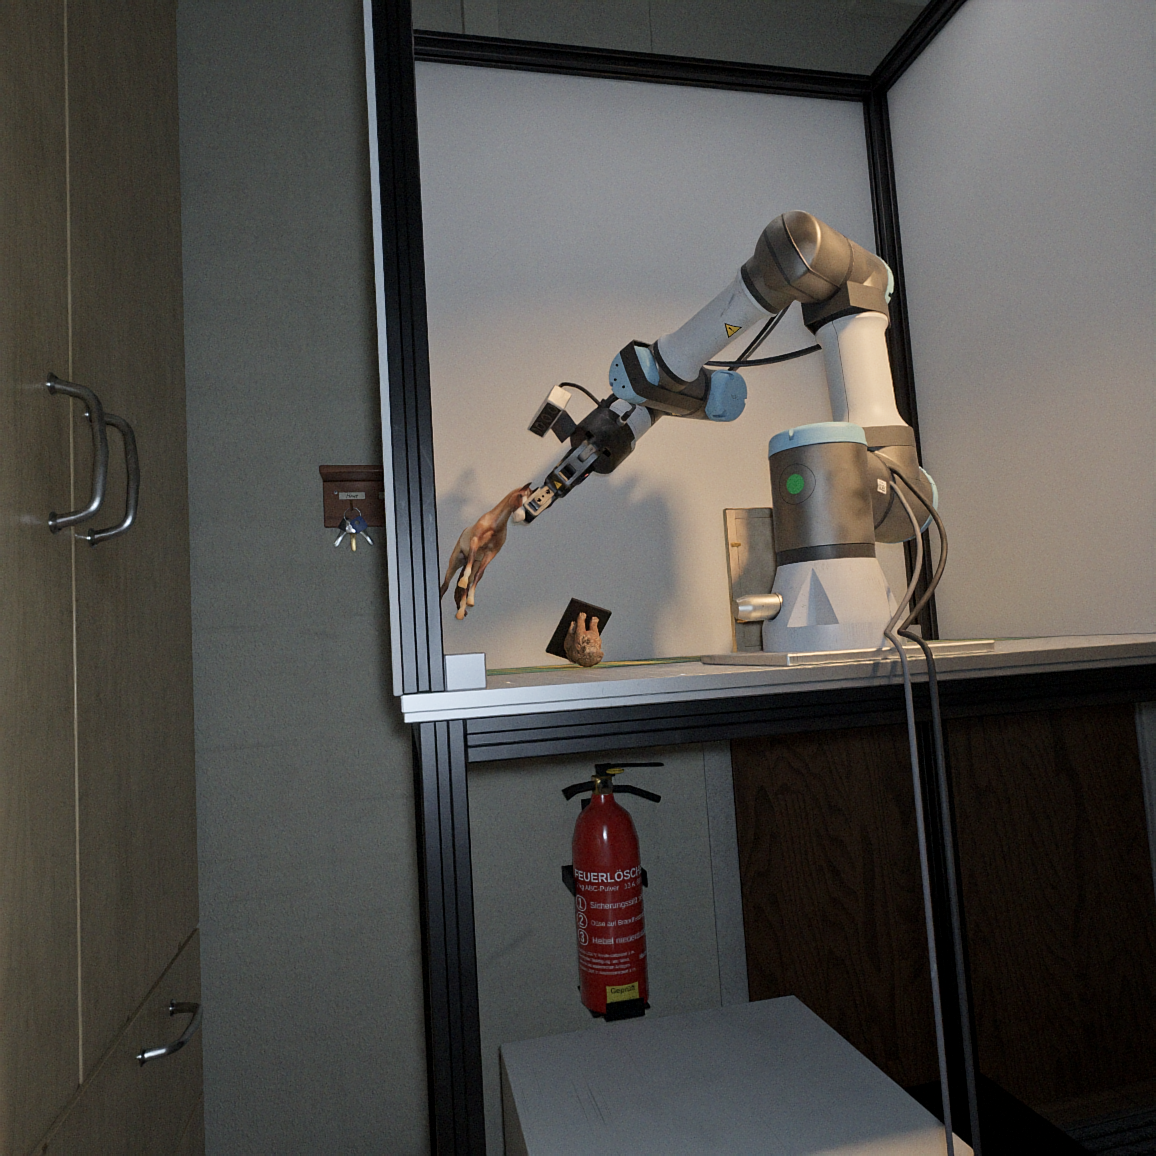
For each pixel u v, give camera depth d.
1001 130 1.128
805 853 1.457
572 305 1.254
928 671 0.616
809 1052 0.980
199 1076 1.151
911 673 0.651
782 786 1.458
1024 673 0.675
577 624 0.982
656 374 0.914
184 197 1.302
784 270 0.792
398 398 0.584
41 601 0.696
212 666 1.250
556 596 1.209
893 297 1.342
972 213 1.190
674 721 0.625
